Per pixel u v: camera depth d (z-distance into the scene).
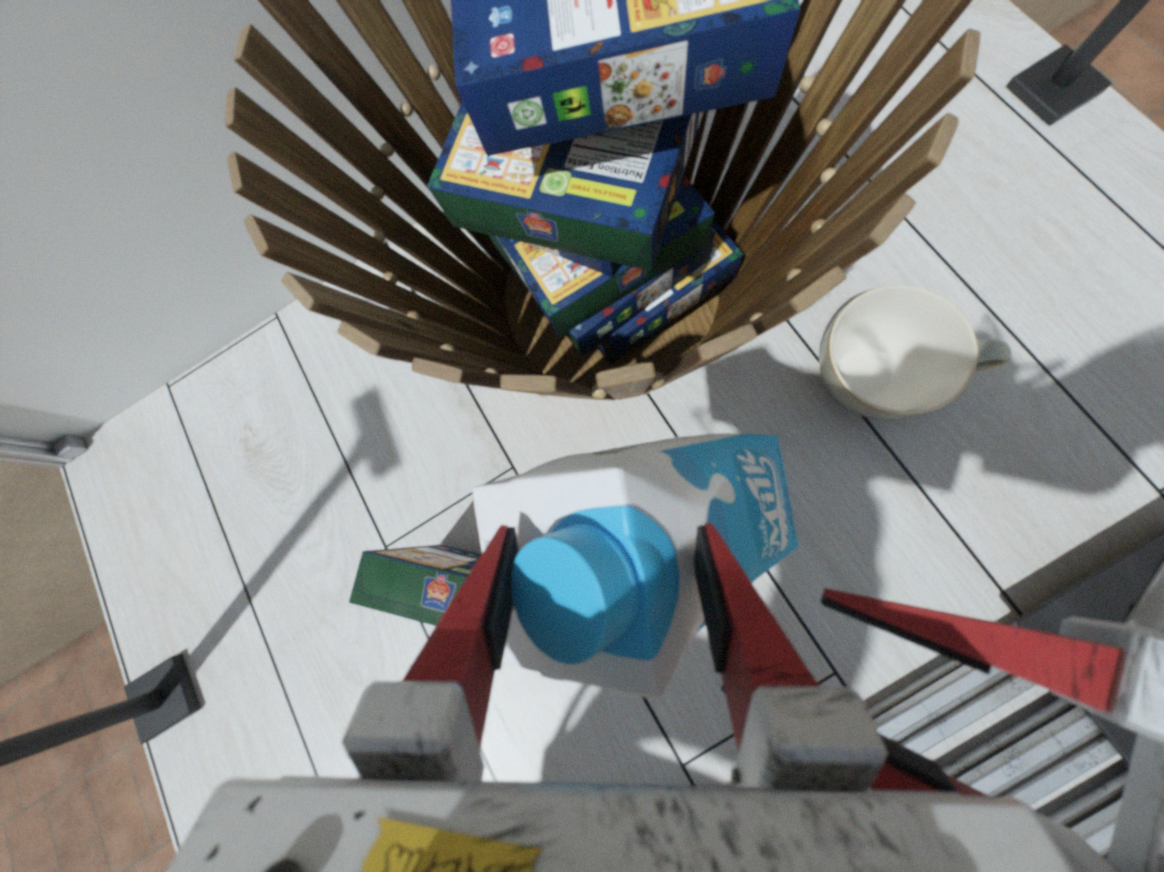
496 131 0.210
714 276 0.393
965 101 0.484
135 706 0.448
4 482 0.790
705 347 0.187
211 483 0.525
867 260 0.467
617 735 0.420
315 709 0.462
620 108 0.205
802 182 0.321
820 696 0.081
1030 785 0.347
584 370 0.465
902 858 0.061
